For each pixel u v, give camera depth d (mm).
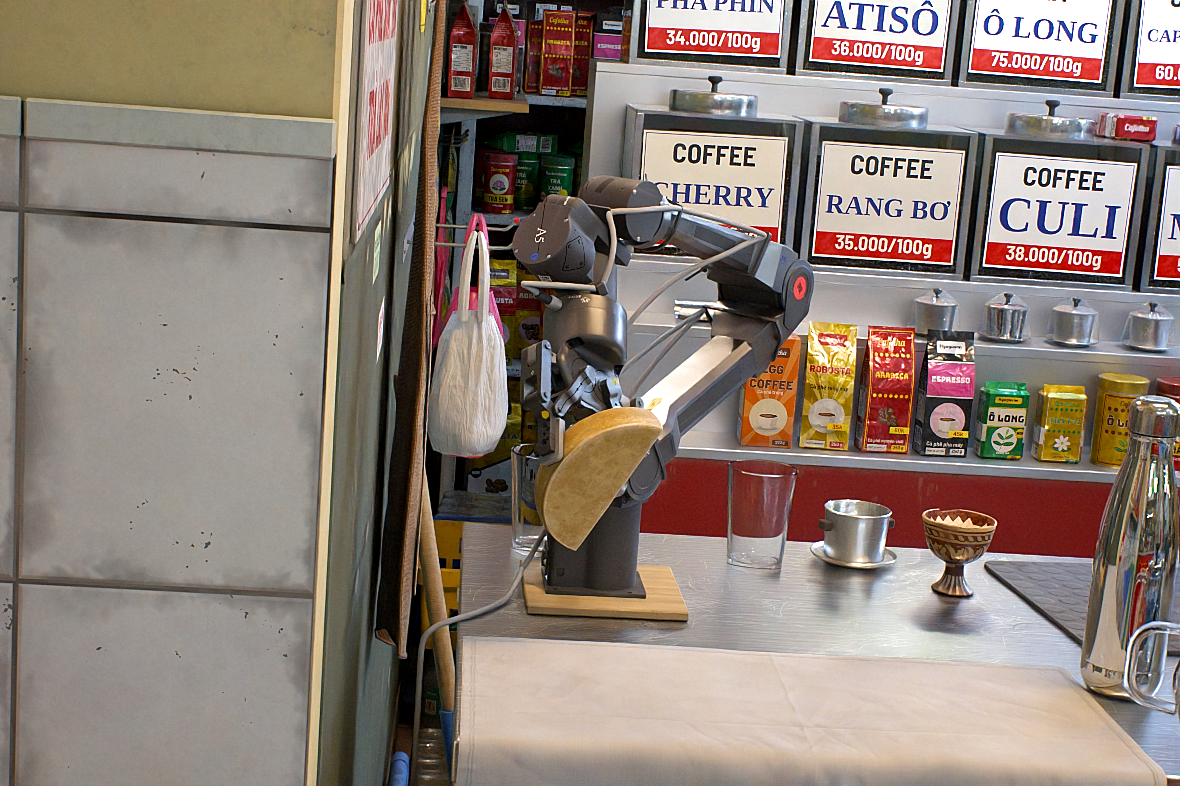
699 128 3571
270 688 1324
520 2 4287
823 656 1708
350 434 1580
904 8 3549
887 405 3213
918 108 3400
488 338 2645
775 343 1946
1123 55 3596
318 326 1277
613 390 1684
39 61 1240
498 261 4859
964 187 3377
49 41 1238
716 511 3193
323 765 1490
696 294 3385
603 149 3569
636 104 3503
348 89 1334
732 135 3334
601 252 1749
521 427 5054
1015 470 3204
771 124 3577
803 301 1963
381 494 2322
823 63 3567
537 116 5075
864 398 3228
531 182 4933
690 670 1643
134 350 1274
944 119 3592
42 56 1239
